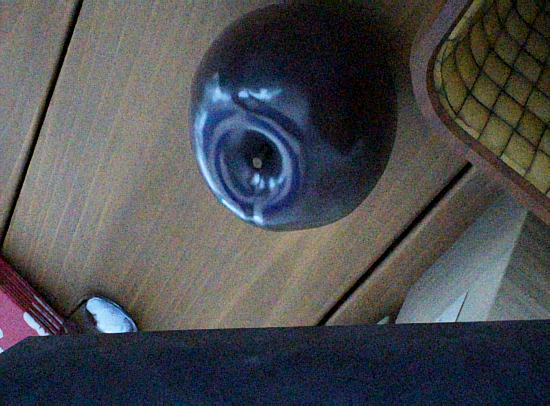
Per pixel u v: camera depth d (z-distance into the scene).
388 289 0.426
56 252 0.536
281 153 0.314
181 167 0.442
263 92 0.311
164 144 0.437
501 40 0.267
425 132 0.363
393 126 0.332
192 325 0.517
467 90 0.258
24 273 0.567
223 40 0.328
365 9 0.342
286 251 0.443
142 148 0.446
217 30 0.381
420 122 0.361
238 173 0.325
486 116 0.258
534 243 0.313
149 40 0.402
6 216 0.540
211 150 0.324
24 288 0.568
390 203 0.394
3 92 0.470
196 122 0.326
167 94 0.416
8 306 0.567
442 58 0.246
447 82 0.253
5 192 0.524
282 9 0.329
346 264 0.429
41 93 0.457
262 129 0.312
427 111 0.255
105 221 0.496
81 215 0.503
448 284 0.360
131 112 0.435
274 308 0.474
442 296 0.358
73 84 0.442
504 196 0.356
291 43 0.316
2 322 0.583
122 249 0.504
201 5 0.377
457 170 0.367
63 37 0.427
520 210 0.326
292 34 0.319
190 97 0.332
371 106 0.319
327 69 0.314
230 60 0.319
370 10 0.341
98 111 0.445
